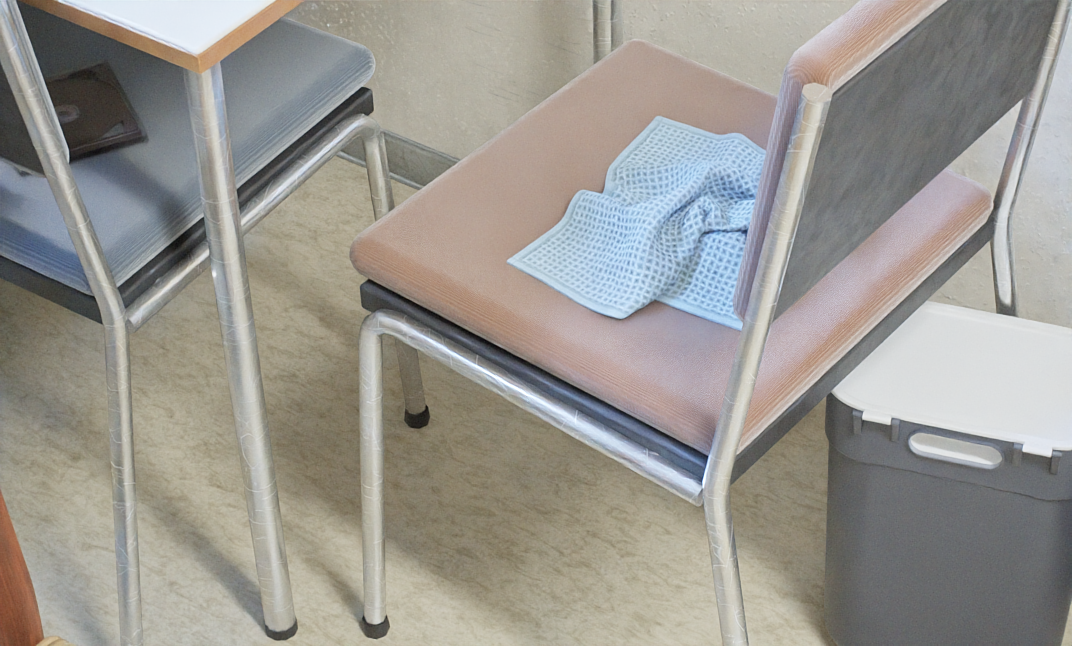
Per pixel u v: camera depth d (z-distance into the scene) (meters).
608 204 2.048
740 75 2.517
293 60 2.300
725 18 2.485
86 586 2.427
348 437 2.589
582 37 2.628
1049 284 2.417
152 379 2.672
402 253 2.064
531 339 1.982
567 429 1.971
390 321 2.065
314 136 2.271
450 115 2.835
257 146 2.205
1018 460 2.033
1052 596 2.165
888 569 2.192
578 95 2.239
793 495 2.499
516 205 2.111
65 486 2.542
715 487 1.884
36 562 2.455
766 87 2.504
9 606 1.719
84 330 2.742
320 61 2.297
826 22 2.405
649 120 2.204
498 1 2.677
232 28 1.872
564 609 2.385
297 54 2.307
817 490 2.504
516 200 2.116
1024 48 1.944
